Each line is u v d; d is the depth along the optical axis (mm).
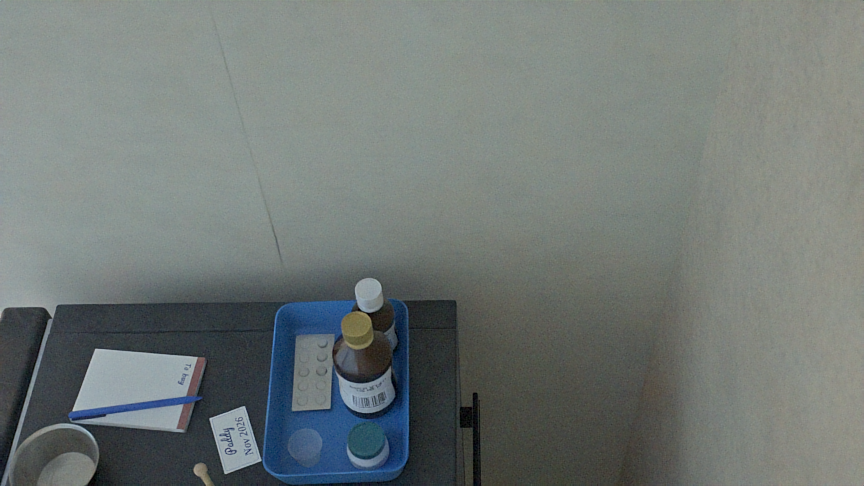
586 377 1464
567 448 1658
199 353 1158
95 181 1115
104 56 964
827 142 687
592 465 1712
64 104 1017
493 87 993
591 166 1087
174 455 1083
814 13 710
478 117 1027
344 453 1074
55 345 1171
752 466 888
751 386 888
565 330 1360
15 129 1048
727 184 963
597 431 1606
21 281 1276
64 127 1045
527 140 1055
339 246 1211
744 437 914
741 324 918
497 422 1585
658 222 1165
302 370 1128
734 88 932
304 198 1137
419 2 908
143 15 922
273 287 1282
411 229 1182
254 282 1273
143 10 917
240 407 1115
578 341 1383
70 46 954
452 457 1070
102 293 1297
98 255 1229
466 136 1051
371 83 990
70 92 1003
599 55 957
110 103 1015
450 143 1060
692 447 1138
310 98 1008
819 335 708
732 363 953
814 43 710
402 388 1112
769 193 825
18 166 1096
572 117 1026
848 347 653
